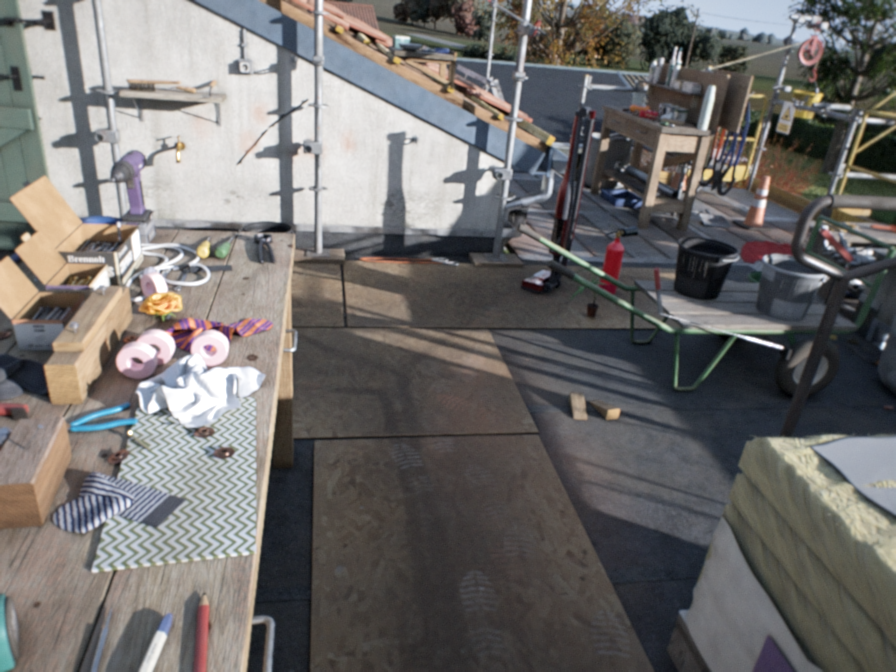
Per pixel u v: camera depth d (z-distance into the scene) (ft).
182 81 12.876
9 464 3.037
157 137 13.241
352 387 9.712
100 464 3.468
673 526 7.637
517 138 14.365
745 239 18.822
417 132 14.031
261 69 13.012
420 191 14.598
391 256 15.002
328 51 12.999
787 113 22.853
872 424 10.115
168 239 6.603
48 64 12.383
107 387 4.125
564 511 7.659
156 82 12.341
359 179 14.264
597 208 20.537
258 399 4.151
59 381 3.857
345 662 5.668
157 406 3.858
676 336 10.035
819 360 6.059
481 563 6.820
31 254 4.873
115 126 12.602
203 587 2.815
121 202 13.190
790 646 4.484
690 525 7.678
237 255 6.370
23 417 3.740
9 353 4.388
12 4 11.367
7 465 3.029
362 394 9.558
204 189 13.827
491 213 15.090
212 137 13.410
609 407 9.634
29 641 2.519
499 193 14.914
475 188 14.772
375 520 7.256
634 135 19.223
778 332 10.291
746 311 10.619
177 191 13.756
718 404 10.240
